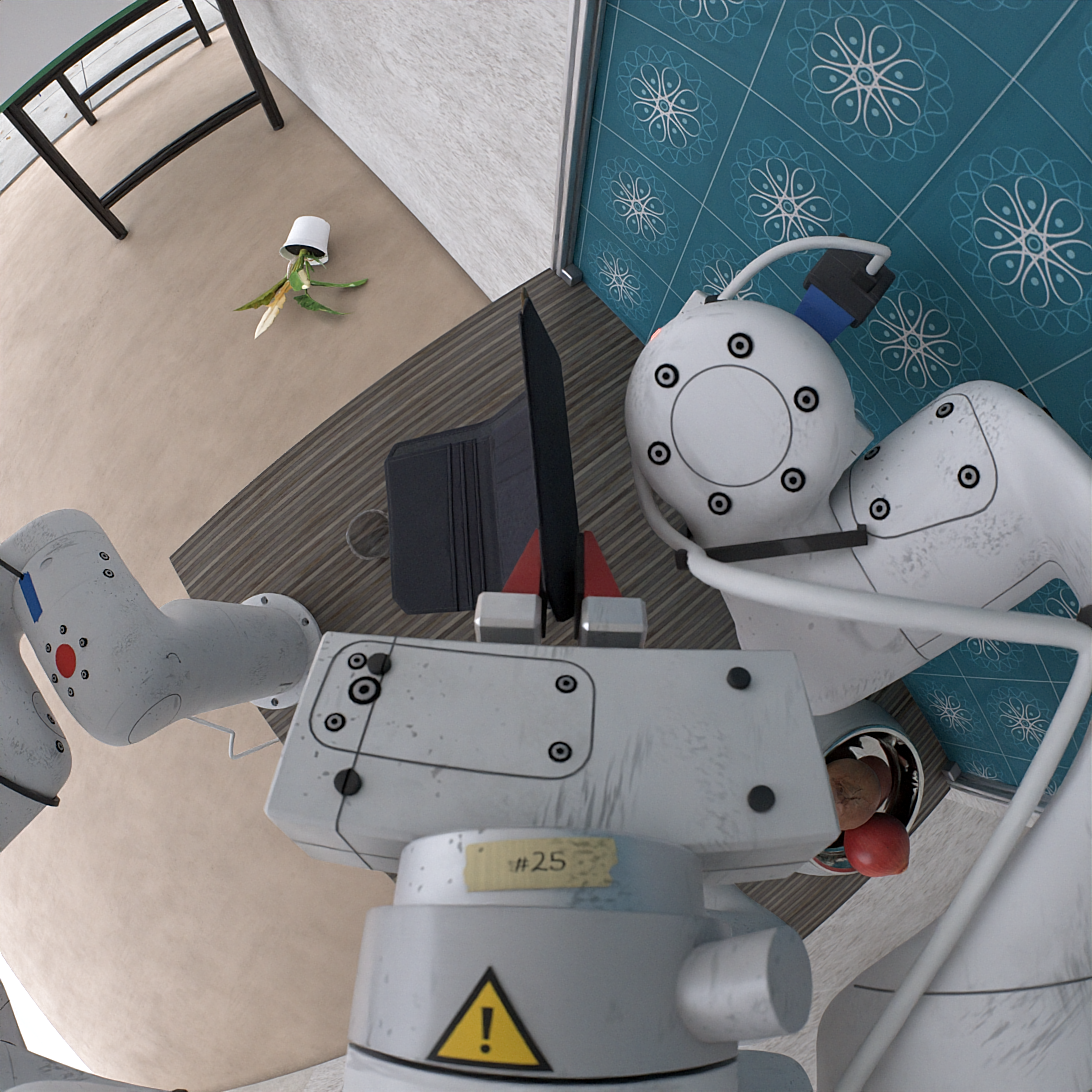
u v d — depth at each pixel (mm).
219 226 1530
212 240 1520
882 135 204
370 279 1507
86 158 1600
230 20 1011
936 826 827
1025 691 368
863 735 545
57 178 1583
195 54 1716
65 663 239
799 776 108
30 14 459
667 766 112
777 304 387
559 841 84
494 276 1348
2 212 1558
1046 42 86
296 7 968
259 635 441
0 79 564
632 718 121
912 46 145
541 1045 55
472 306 1502
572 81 342
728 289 219
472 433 299
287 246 1403
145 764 1282
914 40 141
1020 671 364
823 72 200
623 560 580
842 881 536
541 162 780
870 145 216
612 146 395
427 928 72
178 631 310
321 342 1473
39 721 231
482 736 117
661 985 65
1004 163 155
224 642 375
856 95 196
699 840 99
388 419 592
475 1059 54
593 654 135
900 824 452
